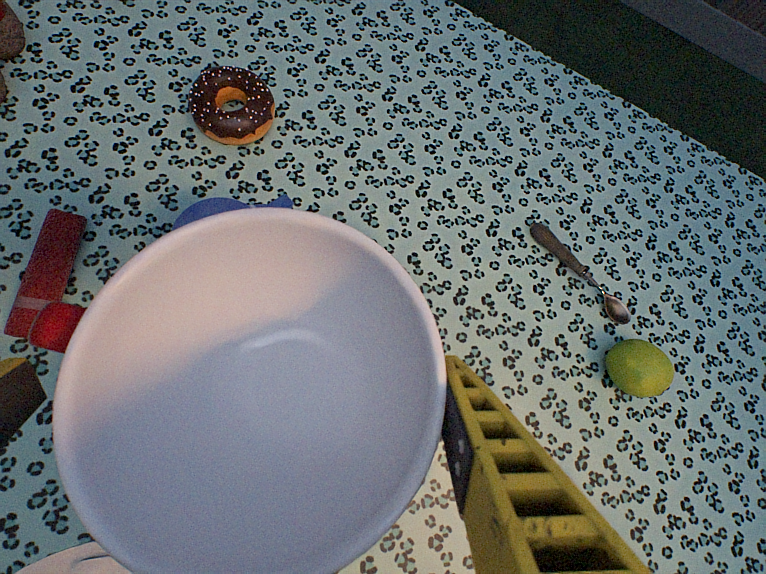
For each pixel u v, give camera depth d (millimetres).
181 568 79
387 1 601
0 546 360
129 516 85
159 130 488
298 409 132
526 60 617
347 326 135
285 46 550
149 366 111
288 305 136
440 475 438
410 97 562
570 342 505
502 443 74
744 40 1787
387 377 124
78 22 508
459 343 481
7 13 448
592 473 467
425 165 538
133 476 95
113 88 492
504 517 59
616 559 55
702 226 589
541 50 1712
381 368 127
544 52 1712
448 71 586
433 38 597
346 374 137
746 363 540
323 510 104
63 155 461
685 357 527
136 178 468
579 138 594
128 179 466
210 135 475
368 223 502
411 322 106
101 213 451
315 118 528
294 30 559
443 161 544
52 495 376
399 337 116
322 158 515
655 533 461
